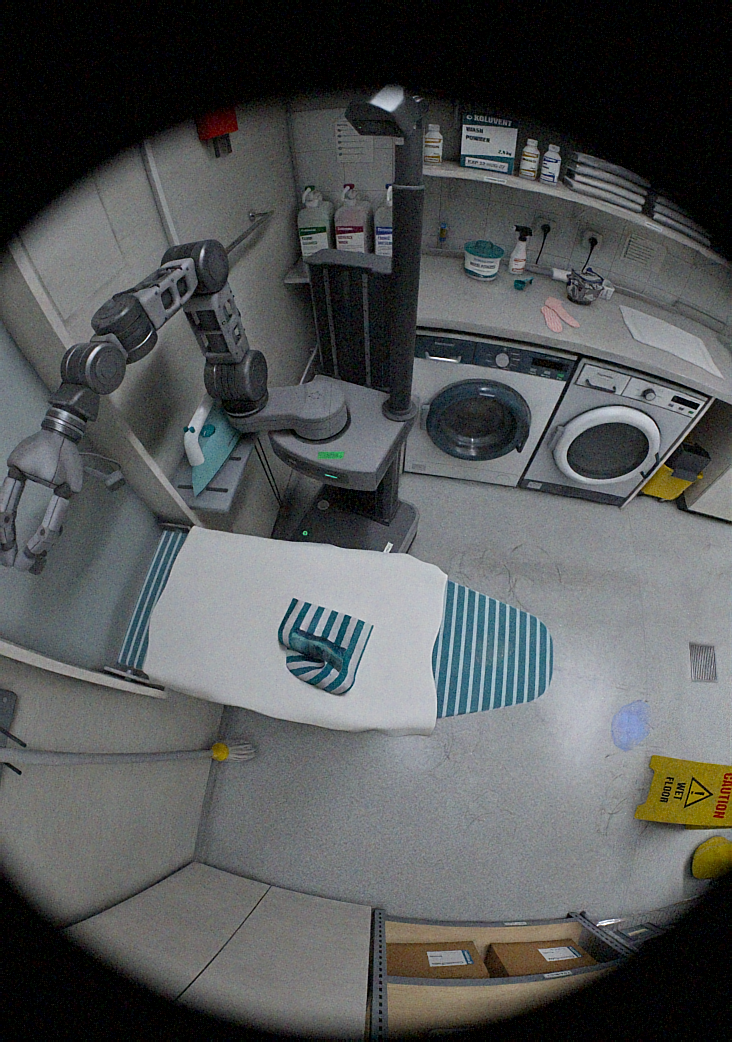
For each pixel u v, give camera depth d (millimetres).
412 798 1330
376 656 708
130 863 780
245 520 1434
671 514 1814
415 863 1218
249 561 803
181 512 825
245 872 1210
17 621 488
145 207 524
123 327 386
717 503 1594
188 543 827
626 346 1066
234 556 810
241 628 741
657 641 1525
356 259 686
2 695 440
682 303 1185
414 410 899
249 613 754
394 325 678
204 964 544
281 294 1338
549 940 943
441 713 659
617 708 1417
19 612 492
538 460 1671
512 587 1680
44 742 546
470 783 1342
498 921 1080
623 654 1515
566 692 1467
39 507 515
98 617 700
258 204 947
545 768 1343
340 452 858
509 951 891
